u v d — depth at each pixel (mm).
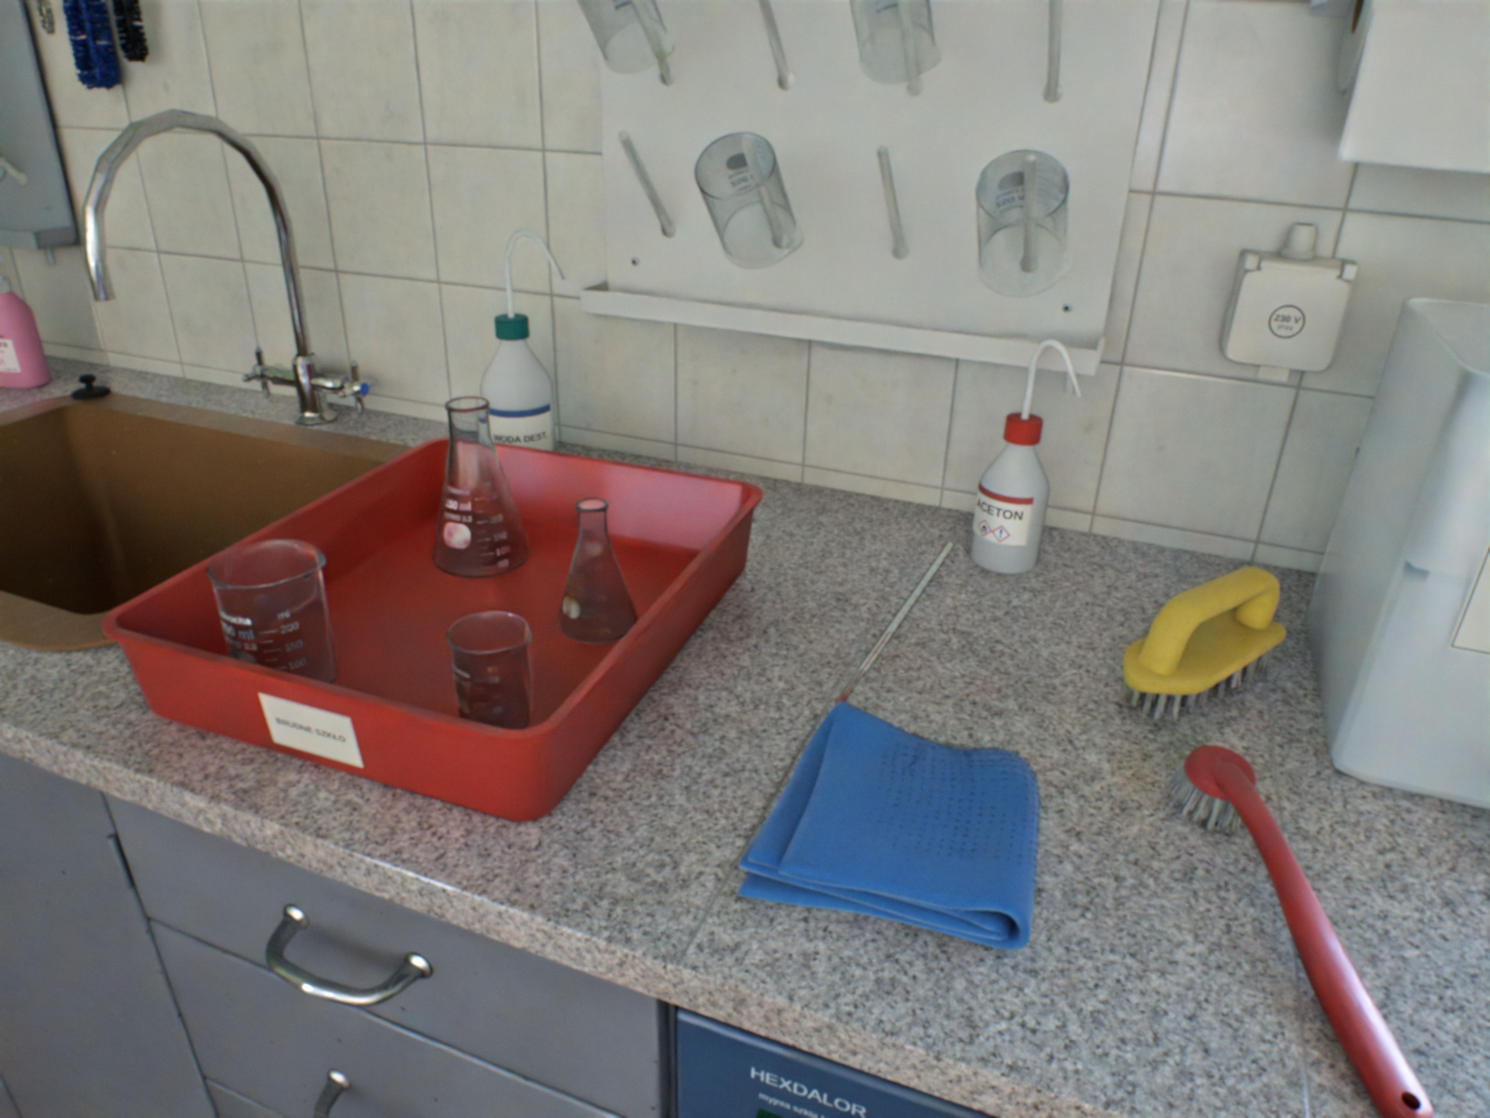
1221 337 872
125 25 1172
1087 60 812
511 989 611
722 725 699
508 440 1034
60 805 733
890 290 951
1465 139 649
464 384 1205
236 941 717
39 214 1326
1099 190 849
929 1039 478
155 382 1357
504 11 996
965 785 613
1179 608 698
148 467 1254
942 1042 477
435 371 1213
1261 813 569
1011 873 539
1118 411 939
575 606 775
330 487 1149
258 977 727
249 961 728
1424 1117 429
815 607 850
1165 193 849
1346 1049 464
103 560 1334
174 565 1310
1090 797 639
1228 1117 443
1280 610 865
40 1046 962
